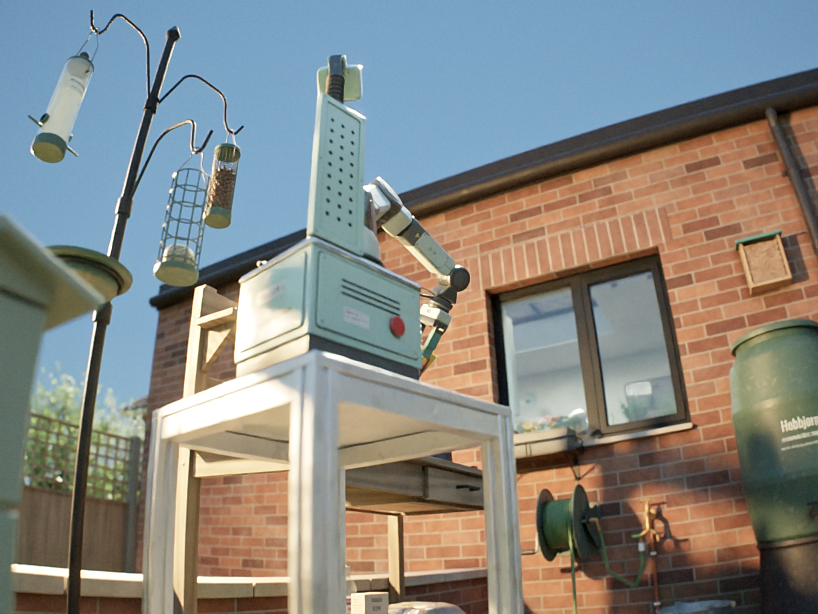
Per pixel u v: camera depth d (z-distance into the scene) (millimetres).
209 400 840
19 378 435
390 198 1445
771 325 2208
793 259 2714
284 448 1115
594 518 2610
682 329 2924
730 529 2473
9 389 424
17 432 422
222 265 4975
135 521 5748
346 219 988
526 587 2878
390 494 1667
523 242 3588
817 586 1765
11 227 425
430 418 821
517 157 3794
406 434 1074
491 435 922
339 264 942
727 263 2901
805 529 1865
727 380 2719
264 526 3858
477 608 2768
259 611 1569
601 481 2883
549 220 3546
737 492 2516
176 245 1006
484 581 2904
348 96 1163
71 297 484
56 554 4853
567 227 3468
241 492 4060
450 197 3829
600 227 3353
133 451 5975
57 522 4970
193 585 1315
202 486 4278
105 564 5305
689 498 2628
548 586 2824
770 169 2917
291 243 4607
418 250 1582
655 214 3200
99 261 919
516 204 3704
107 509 5526
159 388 4926
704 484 2613
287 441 1121
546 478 3036
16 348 438
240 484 4089
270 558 3744
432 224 3989
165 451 925
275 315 922
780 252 2692
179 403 902
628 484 2807
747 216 2915
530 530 2980
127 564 5498
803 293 2637
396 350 986
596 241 3338
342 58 1116
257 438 1076
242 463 1334
